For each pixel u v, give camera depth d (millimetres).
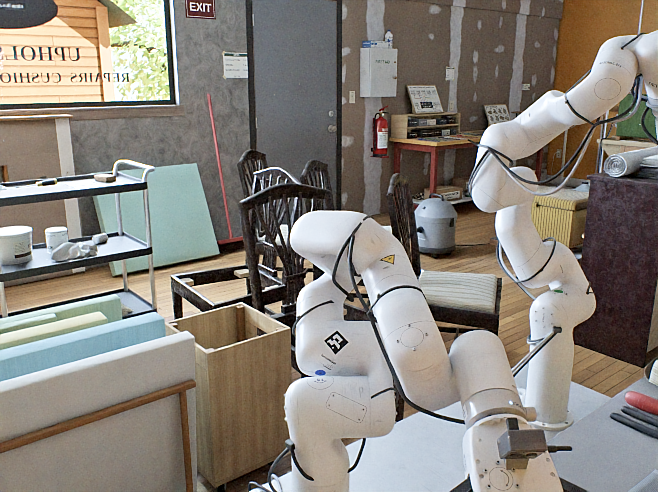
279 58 5243
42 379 1499
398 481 1189
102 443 1659
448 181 7034
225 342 2270
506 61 7275
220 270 3074
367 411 909
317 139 5687
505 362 791
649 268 2860
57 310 1943
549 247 1368
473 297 2576
